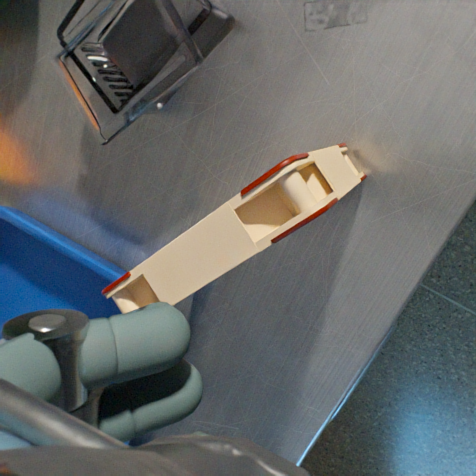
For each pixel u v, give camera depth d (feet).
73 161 1.164
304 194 0.551
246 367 1.108
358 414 4.234
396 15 0.798
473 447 3.878
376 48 0.823
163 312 0.317
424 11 0.780
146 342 0.298
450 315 3.686
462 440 3.901
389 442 4.178
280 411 1.100
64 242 1.160
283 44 0.886
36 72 1.141
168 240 1.107
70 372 0.272
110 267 1.132
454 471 3.998
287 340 1.044
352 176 0.763
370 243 0.914
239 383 1.128
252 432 1.149
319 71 0.872
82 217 1.198
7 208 1.222
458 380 3.789
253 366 1.099
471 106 0.787
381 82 0.834
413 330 3.836
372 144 0.866
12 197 1.282
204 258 0.616
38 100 1.160
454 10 0.763
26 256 1.304
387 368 4.010
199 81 0.974
